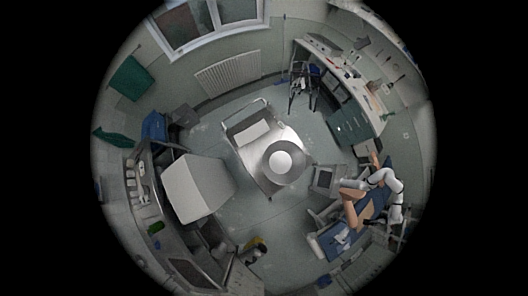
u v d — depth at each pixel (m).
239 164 1.465
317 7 0.453
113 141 0.344
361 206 0.703
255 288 0.604
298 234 1.225
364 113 0.793
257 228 1.255
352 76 0.895
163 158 0.971
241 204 1.339
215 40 0.706
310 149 1.528
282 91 1.754
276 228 1.257
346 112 1.072
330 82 1.362
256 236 1.205
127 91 0.392
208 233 1.091
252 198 1.363
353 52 0.755
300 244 1.172
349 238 0.612
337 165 0.920
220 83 1.318
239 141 0.676
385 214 0.841
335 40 0.860
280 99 1.711
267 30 0.826
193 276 0.379
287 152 0.655
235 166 1.458
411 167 0.457
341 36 0.718
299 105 1.695
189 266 0.468
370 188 0.541
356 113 0.920
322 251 0.674
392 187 0.297
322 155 1.510
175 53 0.647
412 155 0.440
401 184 0.238
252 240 1.120
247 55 1.109
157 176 0.845
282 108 1.671
